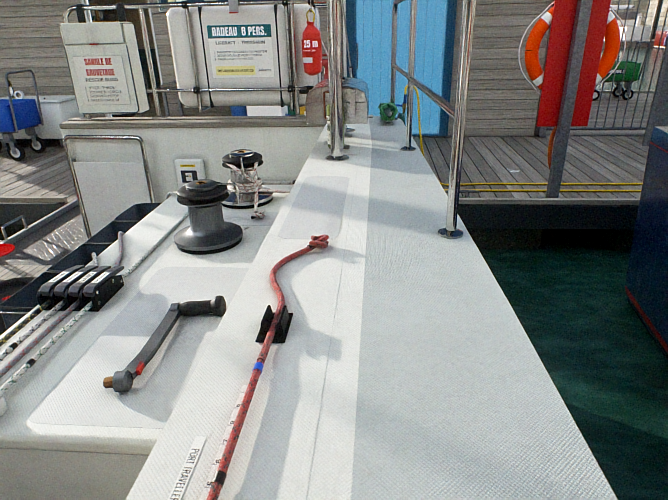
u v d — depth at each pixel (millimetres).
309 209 1321
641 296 3113
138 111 2593
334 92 1704
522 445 570
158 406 855
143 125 2635
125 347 1017
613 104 8761
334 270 989
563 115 3822
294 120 2586
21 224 4619
